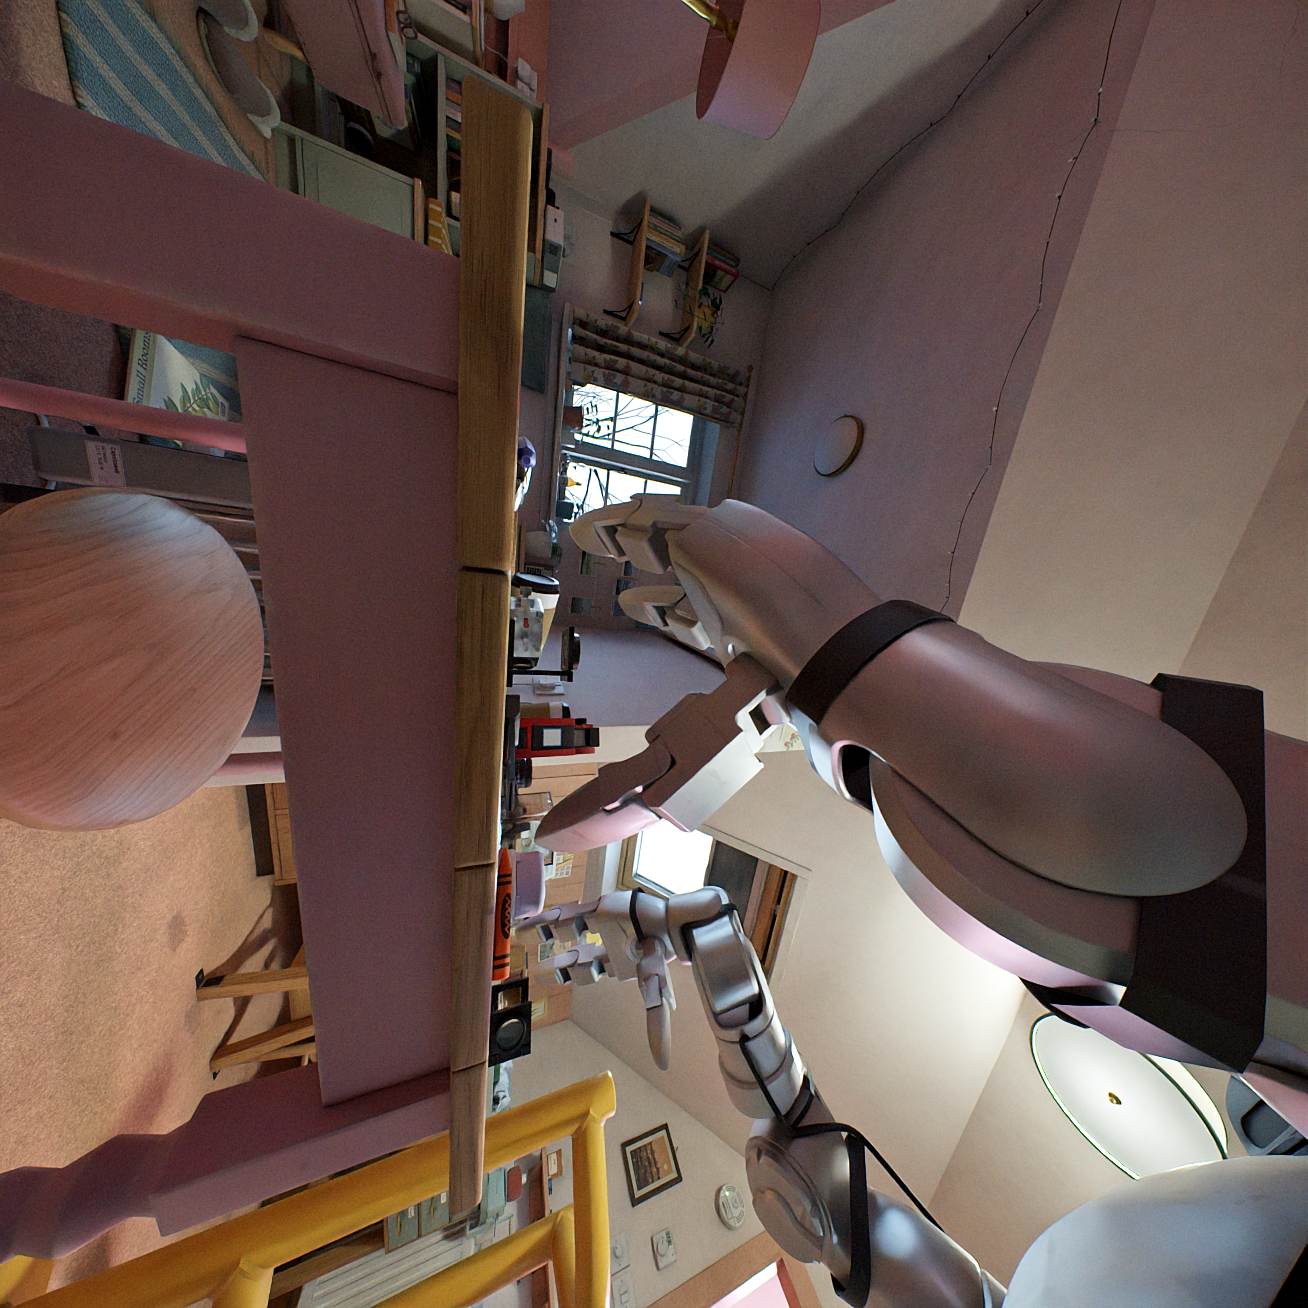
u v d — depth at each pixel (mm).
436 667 210
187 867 970
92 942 748
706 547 123
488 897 208
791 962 1698
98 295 135
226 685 417
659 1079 2175
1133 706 66
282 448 163
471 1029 231
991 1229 1375
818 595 102
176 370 853
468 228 130
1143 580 1052
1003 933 59
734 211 1807
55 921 683
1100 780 57
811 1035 1704
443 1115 288
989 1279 241
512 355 144
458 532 155
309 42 1077
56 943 686
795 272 2074
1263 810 52
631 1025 2217
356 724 204
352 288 147
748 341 2279
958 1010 1417
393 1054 273
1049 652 1161
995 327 1189
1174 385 980
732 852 1995
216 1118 255
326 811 211
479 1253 1082
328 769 205
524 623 325
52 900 677
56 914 684
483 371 142
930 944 1429
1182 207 935
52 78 623
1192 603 1018
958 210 1306
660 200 1803
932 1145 1530
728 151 1560
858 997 1582
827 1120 298
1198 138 911
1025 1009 1314
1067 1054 1091
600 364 1924
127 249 126
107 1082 791
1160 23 912
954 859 64
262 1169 246
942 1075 1475
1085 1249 151
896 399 1489
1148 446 1014
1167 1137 925
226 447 523
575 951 416
